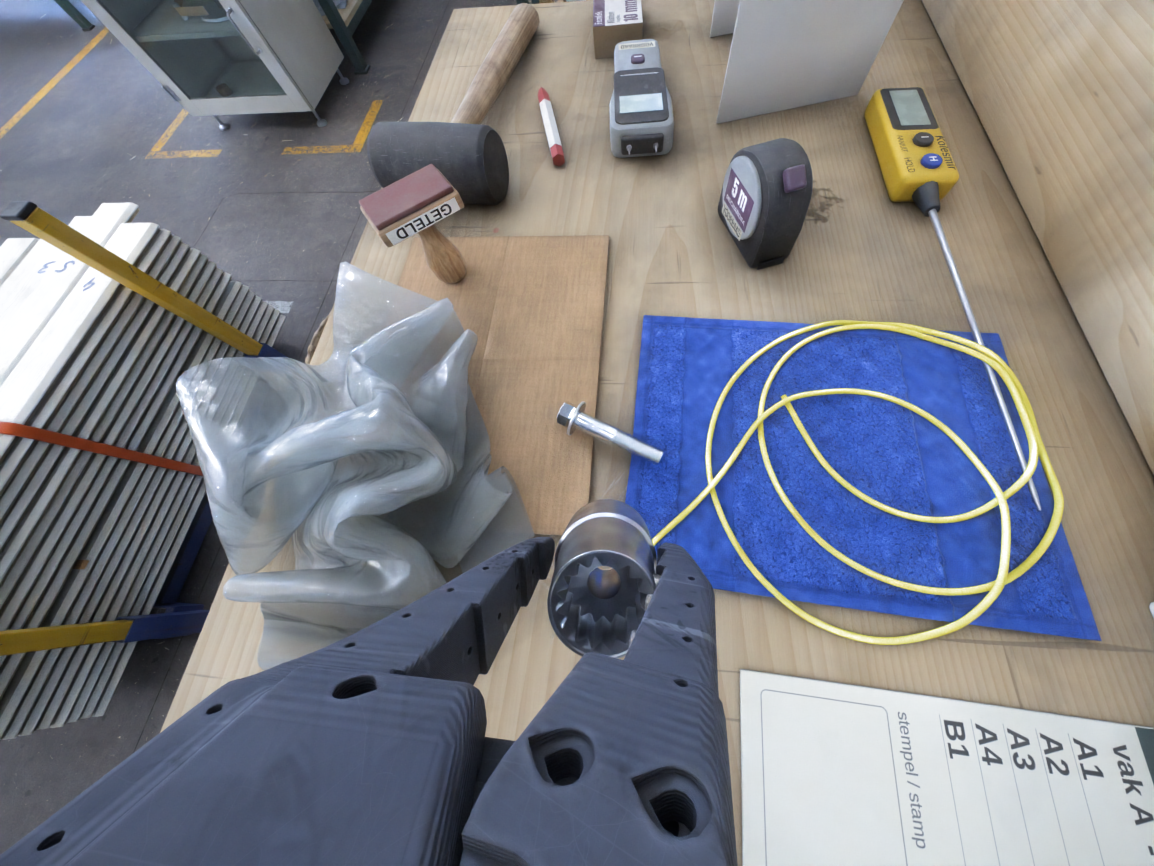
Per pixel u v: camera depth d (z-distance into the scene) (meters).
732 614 0.214
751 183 0.263
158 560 1.019
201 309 1.032
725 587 0.215
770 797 0.182
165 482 1.028
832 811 0.178
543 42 0.454
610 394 0.271
